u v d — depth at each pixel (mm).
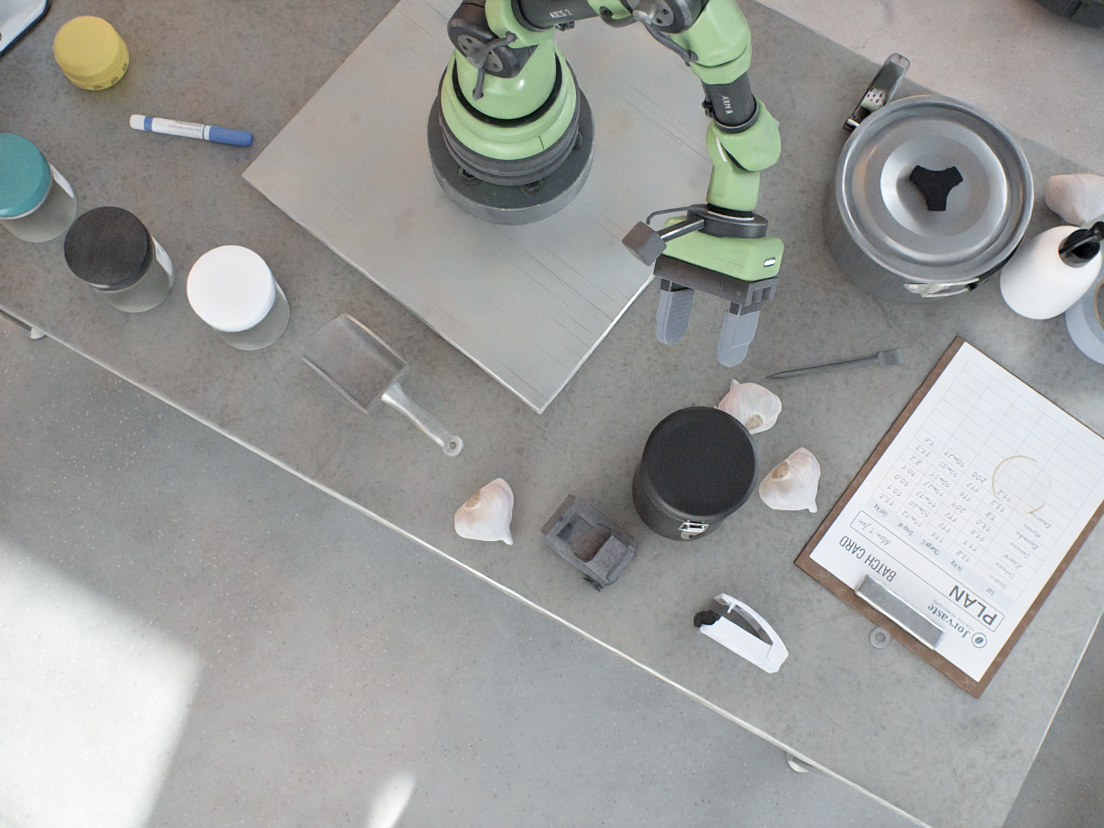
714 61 950
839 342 1389
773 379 1380
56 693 2146
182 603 2178
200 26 1455
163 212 1411
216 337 1383
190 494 2215
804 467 1305
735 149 1059
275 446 1360
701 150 1411
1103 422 1374
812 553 1338
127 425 2238
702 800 2122
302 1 1463
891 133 1318
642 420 1370
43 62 1445
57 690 2147
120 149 1425
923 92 1448
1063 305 1329
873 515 1346
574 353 1364
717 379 1379
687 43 941
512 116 1224
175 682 2152
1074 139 2361
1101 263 1410
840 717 1310
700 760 2135
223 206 1413
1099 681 2167
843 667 1320
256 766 2126
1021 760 1303
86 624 2169
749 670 1319
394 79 1424
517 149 1262
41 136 1427
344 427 1365
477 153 1274
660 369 1381
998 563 1338
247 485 2219
